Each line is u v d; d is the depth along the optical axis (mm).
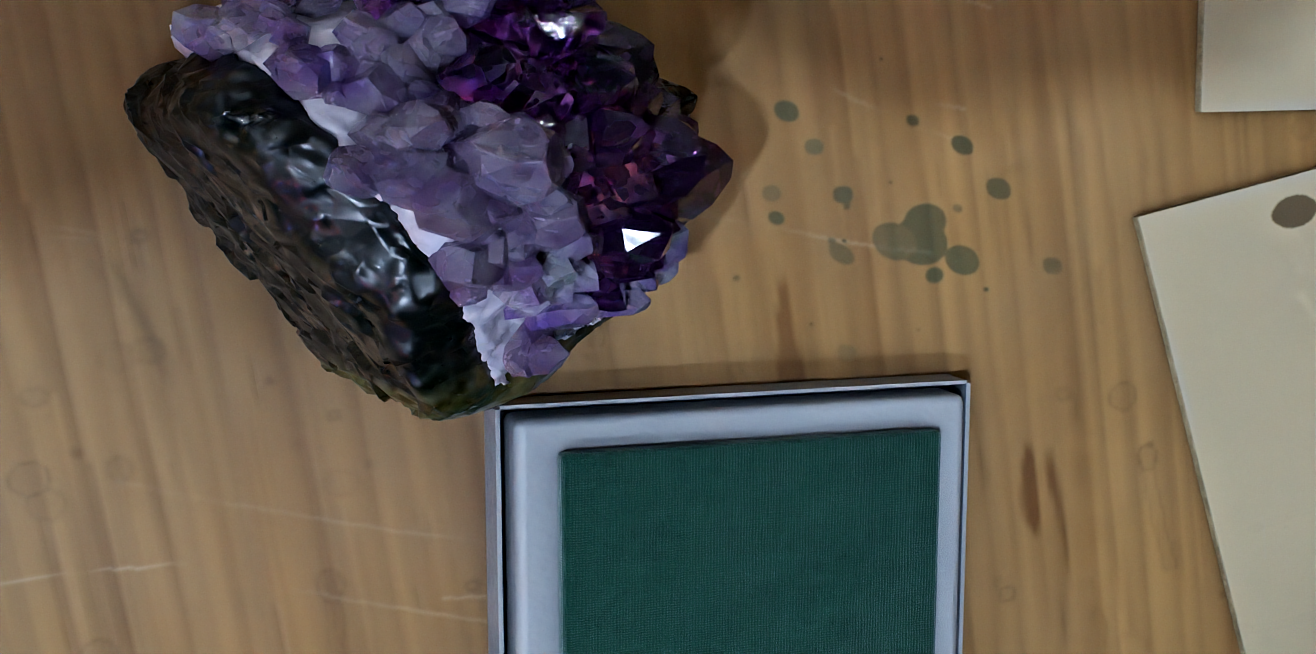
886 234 267
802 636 260
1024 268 275
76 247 233
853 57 261
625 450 248
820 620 261
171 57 232
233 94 187
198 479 242
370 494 250
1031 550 284
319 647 251
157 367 238
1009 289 275
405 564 253
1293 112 285
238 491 244
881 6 261
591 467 246
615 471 247
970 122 268
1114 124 276
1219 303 284
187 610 245
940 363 273
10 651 239
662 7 251
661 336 259
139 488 240
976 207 271
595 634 250
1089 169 276
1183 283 282
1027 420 279
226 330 240
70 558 239
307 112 187
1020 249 274
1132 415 285
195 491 243
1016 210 273
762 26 256
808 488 256
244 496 245
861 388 263
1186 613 294
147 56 232
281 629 249
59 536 238
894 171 266
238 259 225
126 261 235
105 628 242
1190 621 295
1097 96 274
